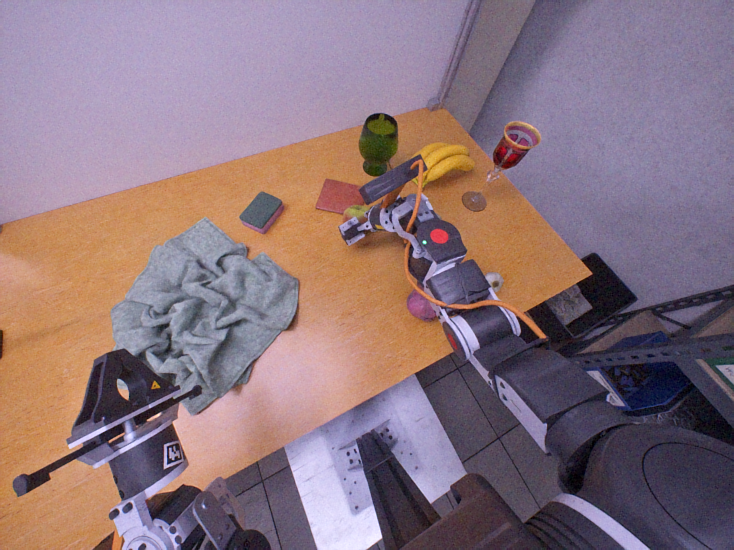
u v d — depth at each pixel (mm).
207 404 475
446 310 359
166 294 520
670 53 755
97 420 244
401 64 712
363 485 716
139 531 241
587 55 919
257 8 489
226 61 535
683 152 804
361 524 690
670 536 136
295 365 522
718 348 555
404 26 632
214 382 463
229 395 493
